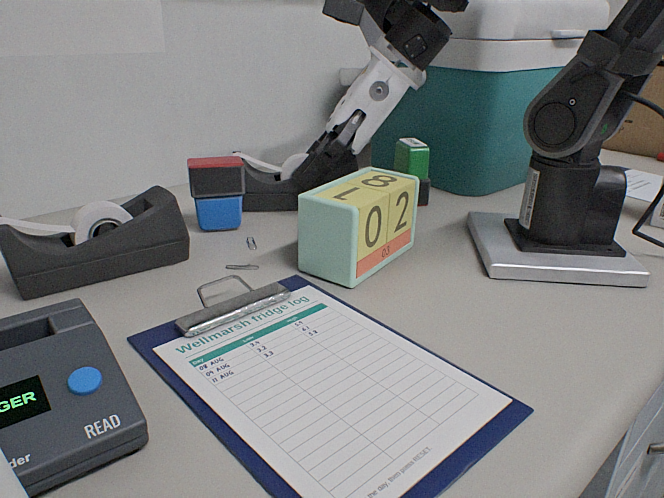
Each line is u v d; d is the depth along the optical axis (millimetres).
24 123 578
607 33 440
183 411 326
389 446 297
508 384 356
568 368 374
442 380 352
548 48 685
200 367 358
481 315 437
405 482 275
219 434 305
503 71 641
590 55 432
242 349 378
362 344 387
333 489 270
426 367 364
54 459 262
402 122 755
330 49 848
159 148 698
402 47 570
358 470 281
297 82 823
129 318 421
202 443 302
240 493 272
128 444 286
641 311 448
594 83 436
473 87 653
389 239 508
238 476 282
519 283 490
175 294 457
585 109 447
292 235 581
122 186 679
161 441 303
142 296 453
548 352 391
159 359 368
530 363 378
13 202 596
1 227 416
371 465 285
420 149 648
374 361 369
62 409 282
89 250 456
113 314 425
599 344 402
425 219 634
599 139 491
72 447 268
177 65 679
